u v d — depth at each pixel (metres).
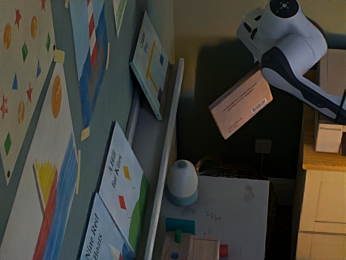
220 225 2.527
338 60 2.818
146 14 2.228
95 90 1.698
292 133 3.302
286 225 3.491
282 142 3.342
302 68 2.004
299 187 3.061
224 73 3.137
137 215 1.944
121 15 1.918
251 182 2.644
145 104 2.256
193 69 3.143
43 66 1.285
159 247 2.475
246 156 3.420
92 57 1.642
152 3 2.434
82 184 1.639
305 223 2.927
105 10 1.747
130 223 1.897
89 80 1.628
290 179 3.476
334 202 2.844
